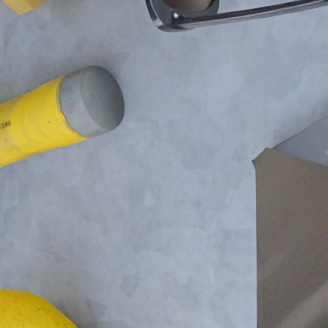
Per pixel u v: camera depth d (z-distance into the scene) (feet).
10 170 1.483
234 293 1.173
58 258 1.406
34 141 1.295
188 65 1.218
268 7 0.970
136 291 1.293
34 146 1.305
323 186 0.166
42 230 1.431
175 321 1.244
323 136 1.020
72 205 1.381
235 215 1.170
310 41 1.085
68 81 1.235
